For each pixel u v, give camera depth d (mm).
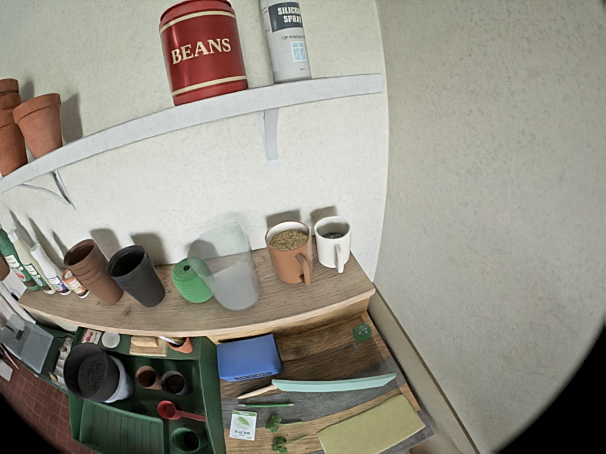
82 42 244
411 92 319
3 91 144
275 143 353
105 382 245
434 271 315
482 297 188
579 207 56
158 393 351
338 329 589
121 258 323
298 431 260
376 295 588
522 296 114
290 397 377
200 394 380
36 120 178
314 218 458
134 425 193
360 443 182
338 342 540
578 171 60
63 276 284
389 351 489
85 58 257
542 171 109
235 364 453
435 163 299
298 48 234
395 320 464
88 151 170
